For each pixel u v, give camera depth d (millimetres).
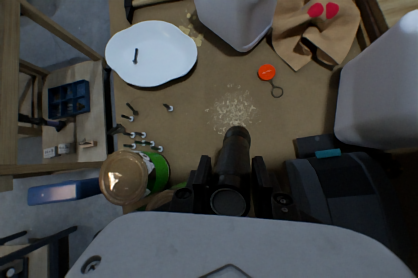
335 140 405
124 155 371
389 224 279
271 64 456
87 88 1430
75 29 1799
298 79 438
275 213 84
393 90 247
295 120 428
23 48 1920
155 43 523
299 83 436
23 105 1583
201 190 108
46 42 1860
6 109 789
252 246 54
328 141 387
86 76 1476
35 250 1328
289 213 84
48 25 1076
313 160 348
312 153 390
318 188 310
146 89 522
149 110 512
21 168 807
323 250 52
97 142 1377
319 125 416
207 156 137
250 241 56
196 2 421
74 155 1407
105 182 373
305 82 433
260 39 448
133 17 564
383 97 263
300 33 445
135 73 522
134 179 360
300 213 90
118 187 365
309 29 415
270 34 466
